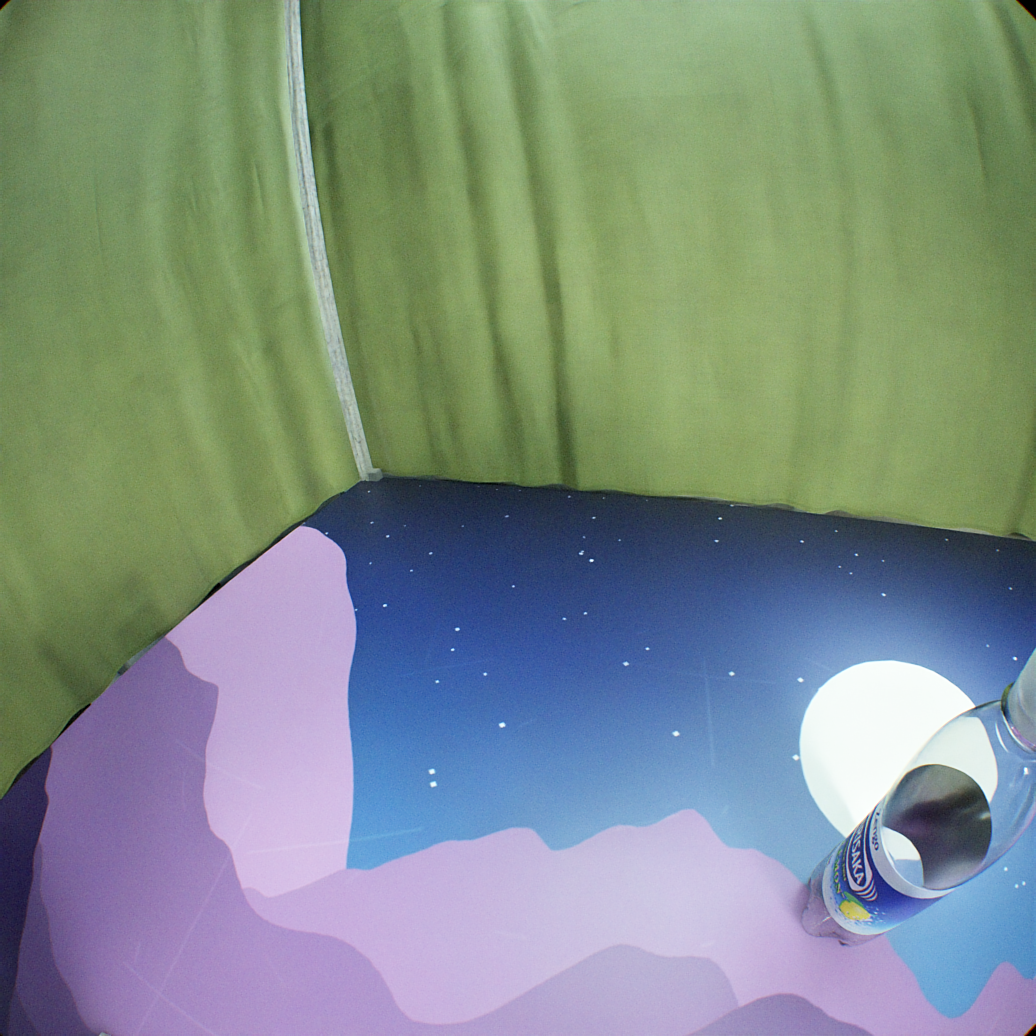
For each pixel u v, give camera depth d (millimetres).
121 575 449
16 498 312
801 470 555
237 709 394
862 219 368
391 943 209
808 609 417
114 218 349
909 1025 77
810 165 359
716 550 528
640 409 605
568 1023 156
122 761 325
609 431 647
